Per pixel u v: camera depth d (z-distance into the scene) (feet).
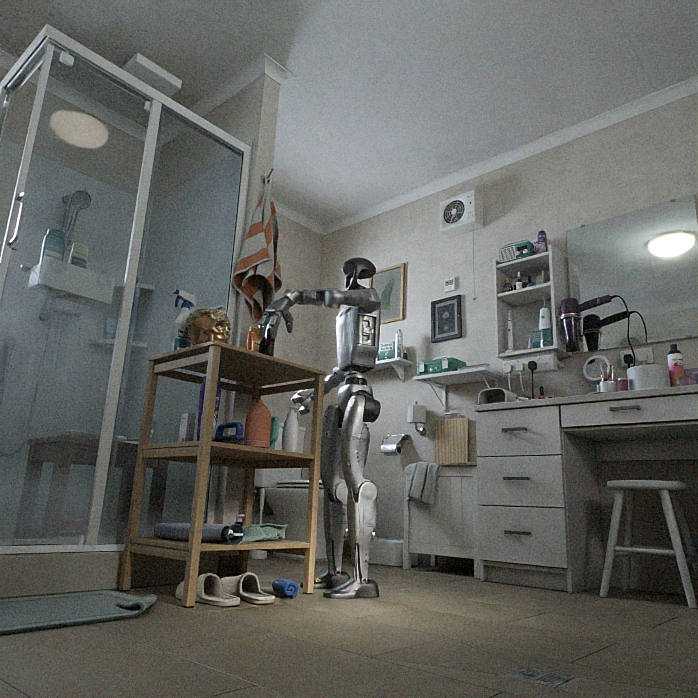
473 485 9.218
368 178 12.445
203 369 7.204
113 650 3.807
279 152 11.659
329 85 9.742
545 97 9.807
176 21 8.571
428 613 5.663
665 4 7.941
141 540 6.169
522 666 3.841
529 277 9.951
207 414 5.868
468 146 11.210
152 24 8.644
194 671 3.417
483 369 9.889
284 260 13.643
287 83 9.708
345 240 14.167
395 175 12.290
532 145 11.035
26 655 3.601
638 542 8.422
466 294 11.418
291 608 5.618
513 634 4.848
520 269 10.358
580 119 10.313
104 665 3.460
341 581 7.199
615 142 10.042
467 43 8.746
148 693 2.997
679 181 9.174
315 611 5.514
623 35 8.480
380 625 4.986
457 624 5.174
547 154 10.897
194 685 3.159
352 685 3.278
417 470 9.843
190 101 10.278
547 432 8.254
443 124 10.603
